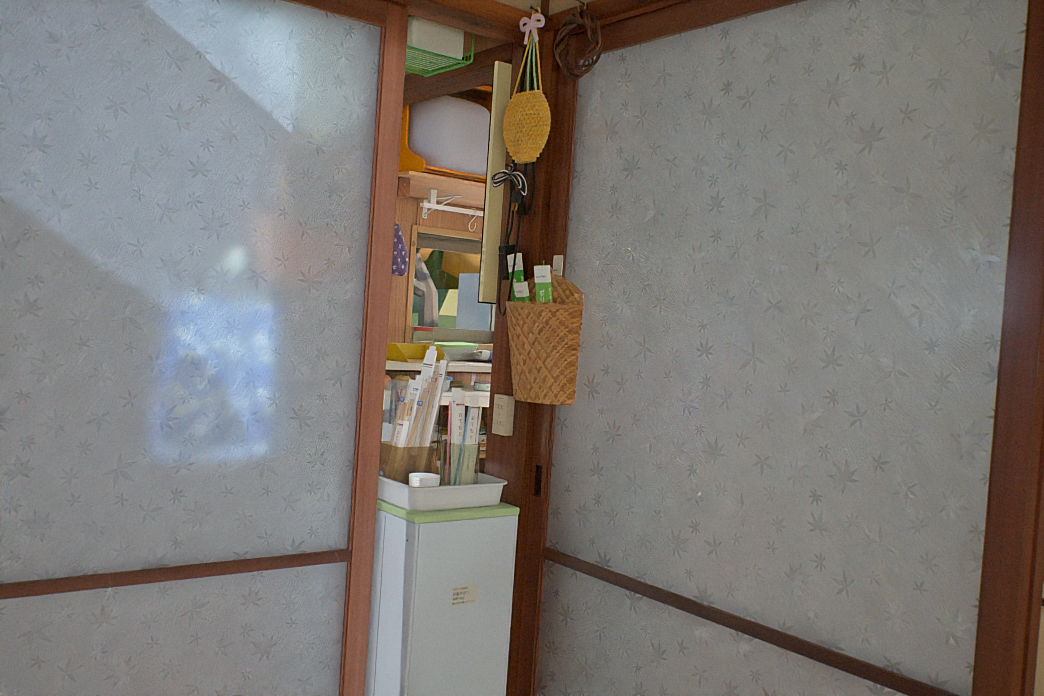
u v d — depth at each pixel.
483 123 3.227
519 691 2.232
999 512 1.375
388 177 2.039
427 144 3.140
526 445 2.213
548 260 2.206
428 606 2.015
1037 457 1.358
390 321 3.641
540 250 2.201
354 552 2.047
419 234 3.719
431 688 2.033
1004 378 1.377
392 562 2.054
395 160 2.047
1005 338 1.378
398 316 3.661
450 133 3.145
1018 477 1.356
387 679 2.052
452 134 3.148
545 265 2.078
